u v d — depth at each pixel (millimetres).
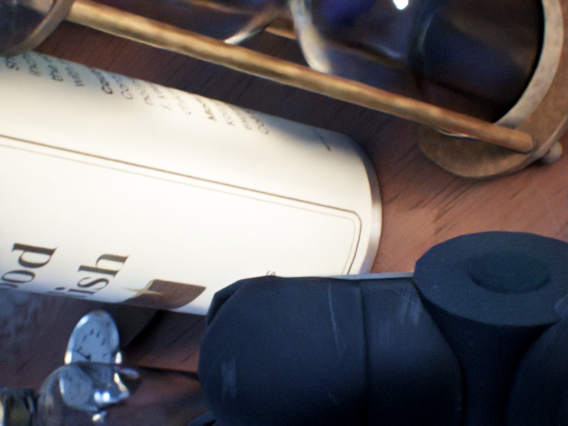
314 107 430
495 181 359
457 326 124
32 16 249
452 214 371
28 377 558
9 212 317
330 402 125
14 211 317
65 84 332
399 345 125
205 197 351
